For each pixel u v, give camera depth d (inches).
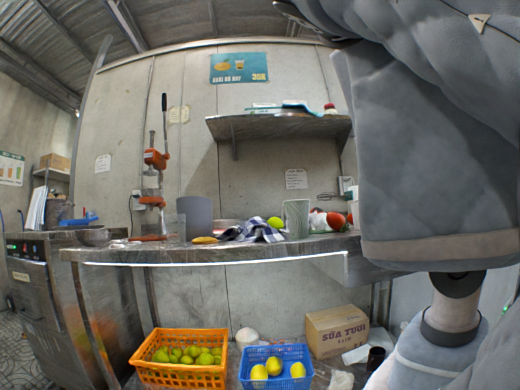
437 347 7.59
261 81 46.18
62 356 17.77
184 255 19.12
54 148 79.86
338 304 44.33
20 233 18.29
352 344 32.14
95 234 21.35
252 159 45.23
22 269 17.58
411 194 6.30
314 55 47.19
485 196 3.88
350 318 33.86
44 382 16.41
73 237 23.76
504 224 3.22
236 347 38.64
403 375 8.48
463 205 4.64
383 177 7.33
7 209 47.09
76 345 18.63
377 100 7.07
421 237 6.29
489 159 3.55
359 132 7.98
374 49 6.72
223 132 40.29
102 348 20.17
